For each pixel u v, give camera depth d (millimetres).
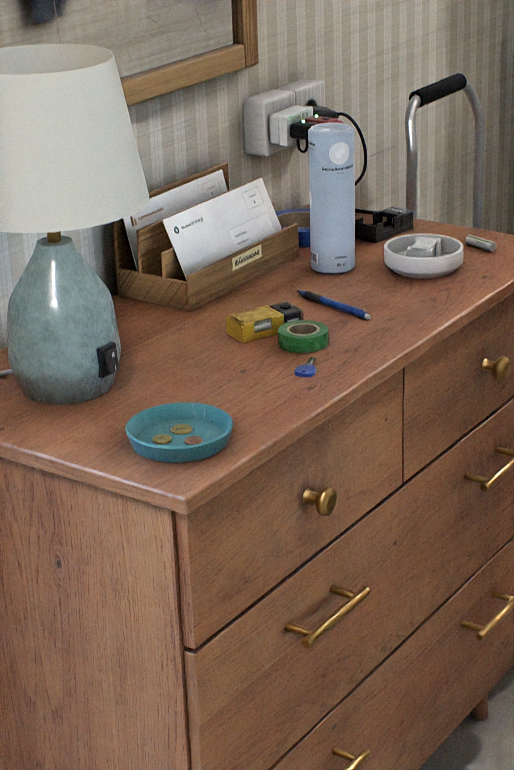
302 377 1768
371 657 1954
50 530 1655
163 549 1561
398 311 1956
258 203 2132
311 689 1833
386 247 2091
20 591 1724
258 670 1715
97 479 1563
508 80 2963
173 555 1555
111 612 1644
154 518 1552
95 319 1687
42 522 1658
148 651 1632
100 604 1650
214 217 2055
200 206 2038
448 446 2017
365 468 1831
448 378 1974
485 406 2091
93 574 1639
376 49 2521
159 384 1763
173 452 1562
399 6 2555
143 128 2053
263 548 1669
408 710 2086
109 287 2063
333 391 1728
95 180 1581
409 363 1871
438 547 2057
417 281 2058
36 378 1696
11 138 1554
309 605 1785
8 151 1558
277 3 2255
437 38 2688
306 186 2427
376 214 2259
